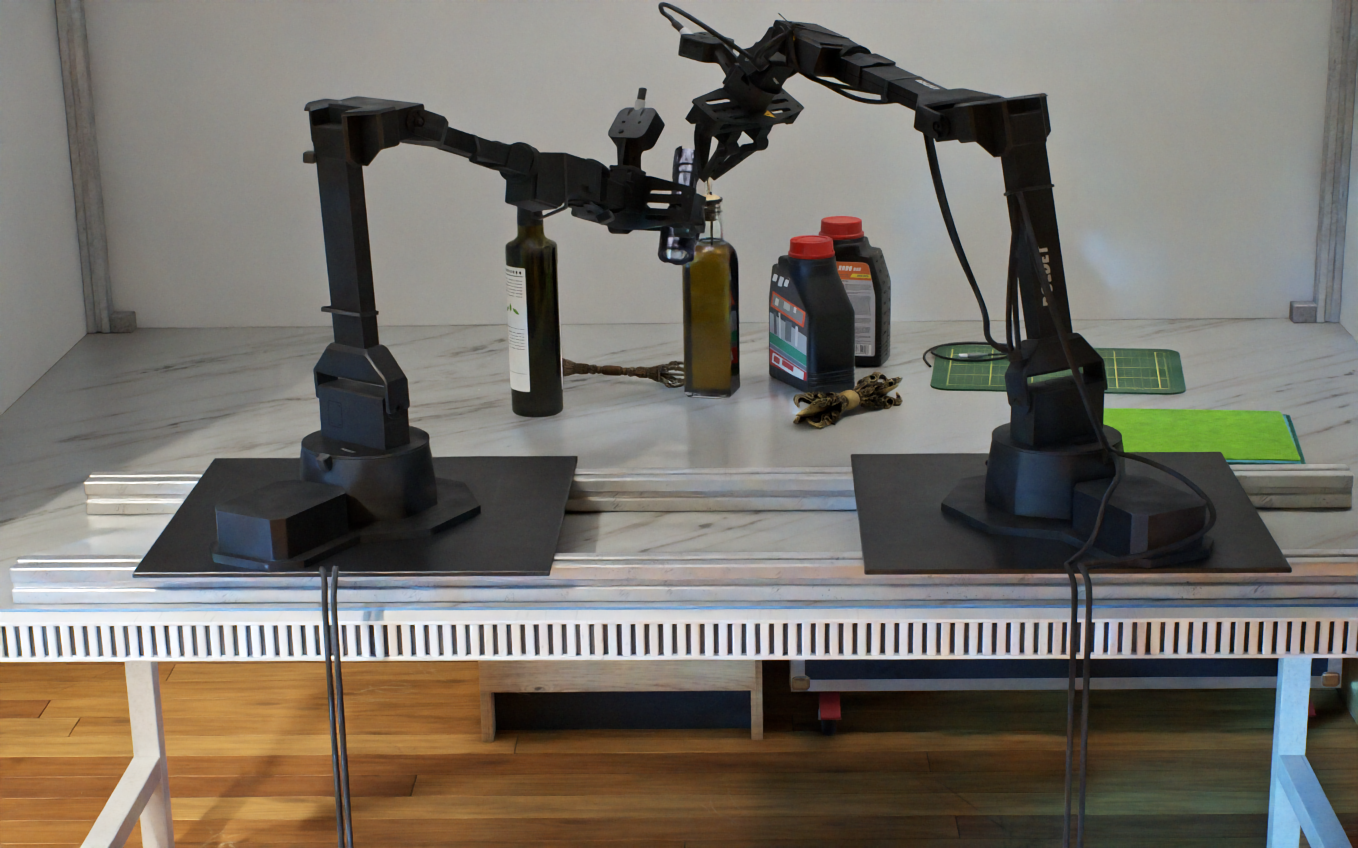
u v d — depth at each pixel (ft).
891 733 13.888
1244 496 8.404
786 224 11.292
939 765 13.463
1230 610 7.798
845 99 11.098
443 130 8.107
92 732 14.101
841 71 8.674
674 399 10.220
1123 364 10.590
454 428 9.869
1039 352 8.102
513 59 11.093
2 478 9.335
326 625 7.682
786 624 7.807
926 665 13.629
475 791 13.247
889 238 11.296
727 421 9.896
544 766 13.542
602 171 9.016
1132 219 11.228
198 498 8.588
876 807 12.969
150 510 8.879
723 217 11.292
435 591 7.951
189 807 13.118
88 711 14.397
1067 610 7.824
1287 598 7.861
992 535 8.063
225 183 11.323
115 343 11.284
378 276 11.438
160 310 11.528
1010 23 10.964
